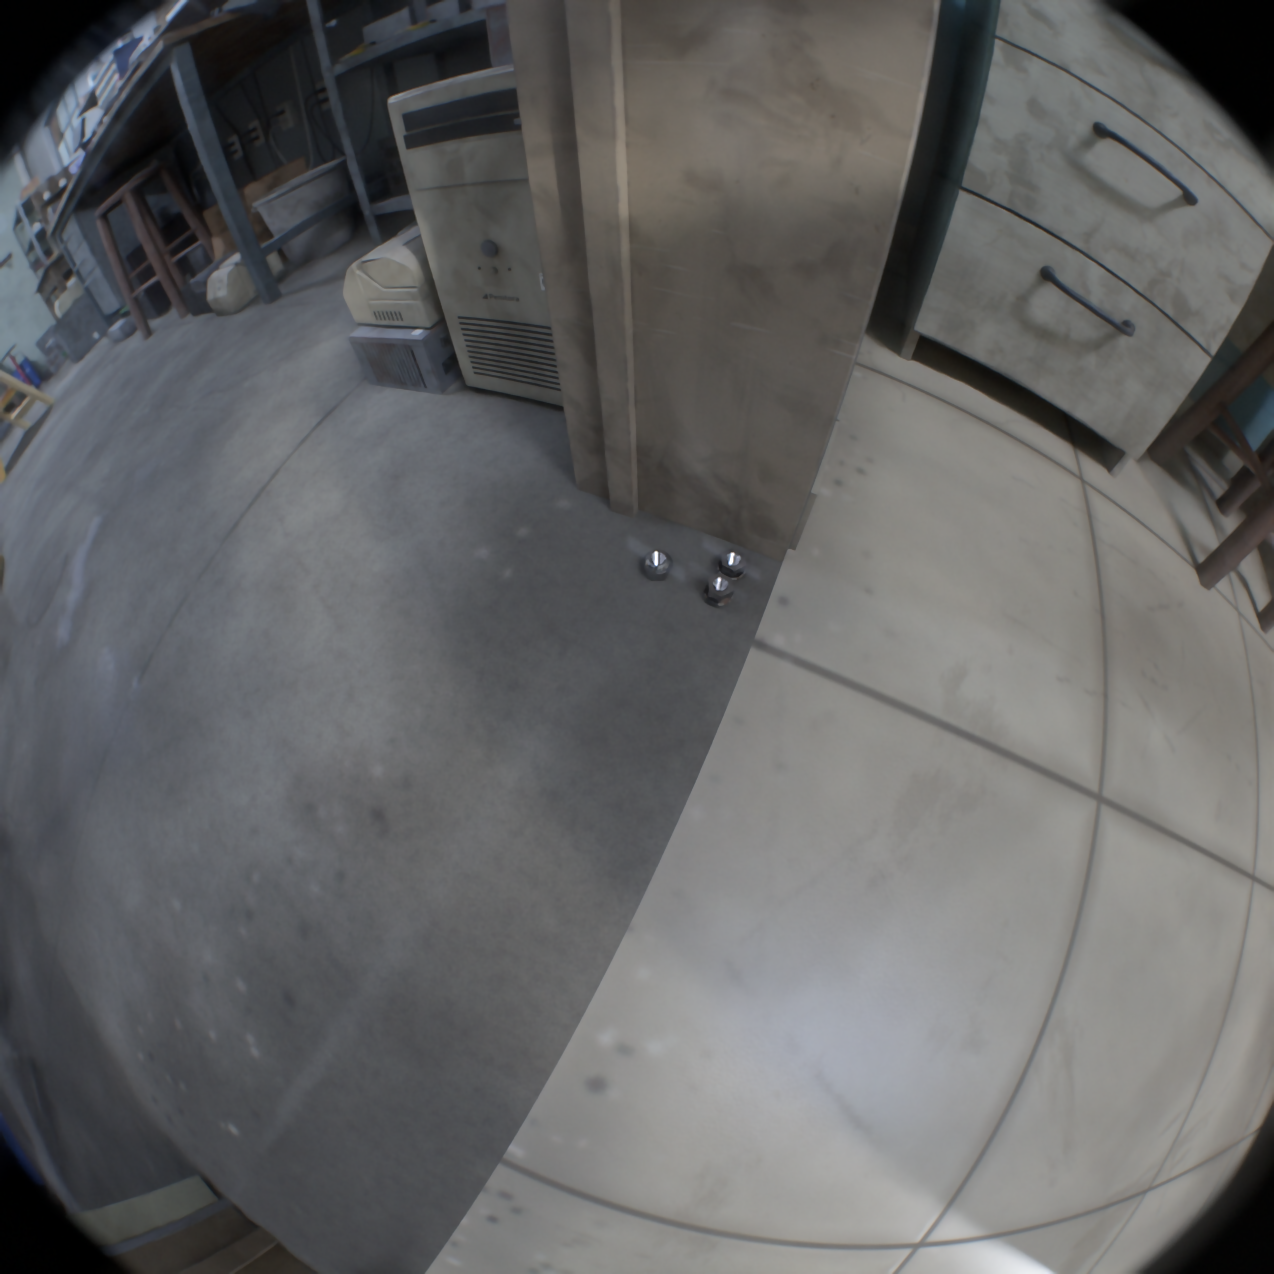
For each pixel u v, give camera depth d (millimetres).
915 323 491
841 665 378
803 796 338
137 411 679
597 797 343
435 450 491
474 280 374
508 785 347
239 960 279
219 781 345
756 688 373
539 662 386
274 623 410
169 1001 248
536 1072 260
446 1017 276
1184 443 439
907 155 117
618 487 411
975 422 509
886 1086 240
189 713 372
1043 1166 162
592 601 407
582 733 362
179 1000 251
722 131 143
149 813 327
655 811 338
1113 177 160
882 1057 252
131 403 713
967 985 267
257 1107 218
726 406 303
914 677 372
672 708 368
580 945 301
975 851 311
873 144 120
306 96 629
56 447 756
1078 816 311
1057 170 205
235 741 361
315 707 374
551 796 344
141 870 301
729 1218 198
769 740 356
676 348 278
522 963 295
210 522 478
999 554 422
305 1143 210
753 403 291
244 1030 251
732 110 130
